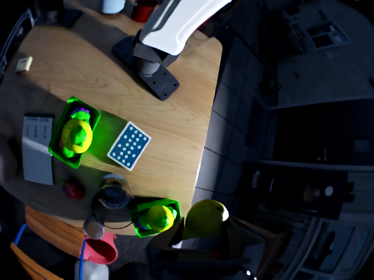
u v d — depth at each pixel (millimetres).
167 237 108
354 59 644
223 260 72
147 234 236
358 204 431
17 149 99
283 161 1566
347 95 874
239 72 1678
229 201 1517
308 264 2278
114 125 253
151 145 299
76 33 172
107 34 223
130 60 256
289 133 1632
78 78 200
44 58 130
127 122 269
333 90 1095
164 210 214
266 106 2073
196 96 369
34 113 136
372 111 453
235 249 107
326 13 932
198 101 372
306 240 792
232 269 68
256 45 2109
